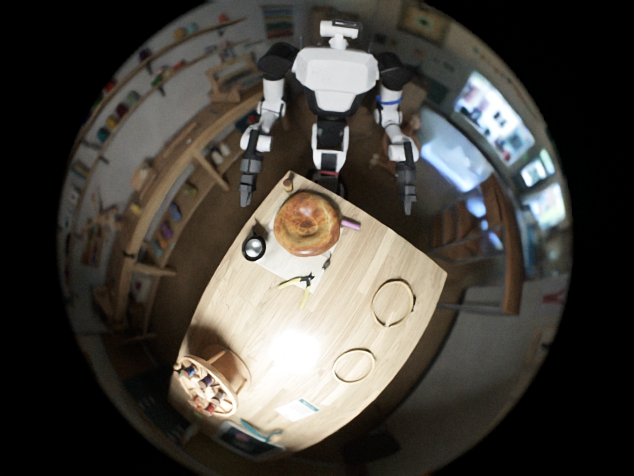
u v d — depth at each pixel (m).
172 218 1.105
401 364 0.373
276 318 0.428
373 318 0.419
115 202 0.499
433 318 1.161
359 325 0.421
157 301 1.168
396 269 0.463
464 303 1.070
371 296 0.443
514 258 0.330
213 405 0.195
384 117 0.495
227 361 0.365
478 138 1.863
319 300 0.443
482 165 1.857
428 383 0.787
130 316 0.696
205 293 0.440
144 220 0.680
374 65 0.219
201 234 1.391
